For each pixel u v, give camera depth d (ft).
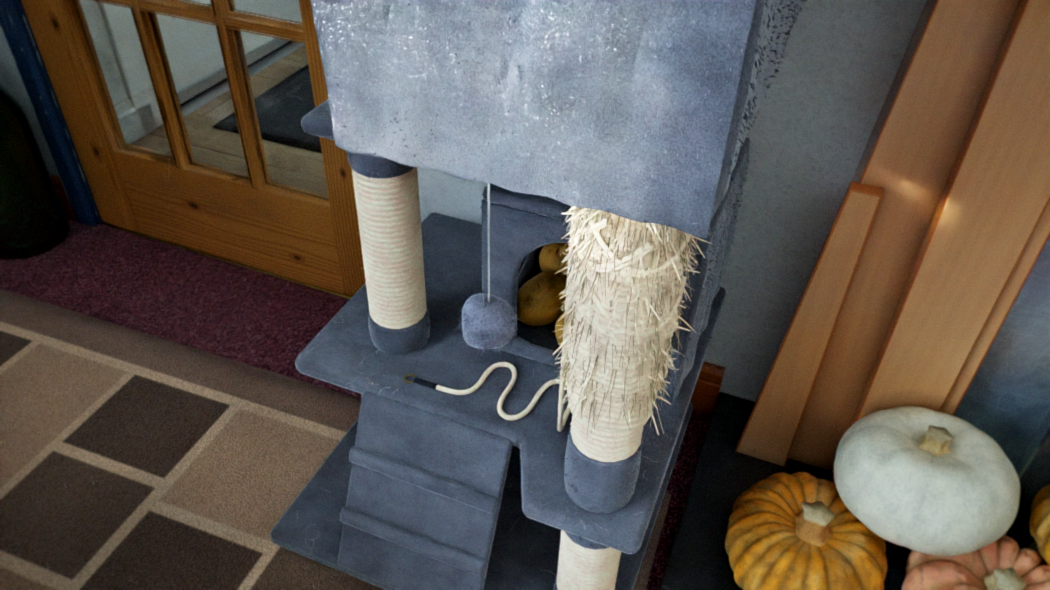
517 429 3.186
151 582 3.631
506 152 1.973
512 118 1.911
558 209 2.966
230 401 4.511
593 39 1.710
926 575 3.216
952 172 2.940
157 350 4.818
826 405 3.841
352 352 3.502
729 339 4.273
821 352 3.594
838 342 3.607
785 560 3.243
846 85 3.282
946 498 2.987
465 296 3.828
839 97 3.320
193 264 5.519
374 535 3.476
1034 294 3.235
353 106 2.069
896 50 3.133
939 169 2.992
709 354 4.385
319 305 5.220
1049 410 3.514
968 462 3.096
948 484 3.002
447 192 4.427
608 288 2.186
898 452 3.137
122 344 4.847
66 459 4.157
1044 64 2.558
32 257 5.524
